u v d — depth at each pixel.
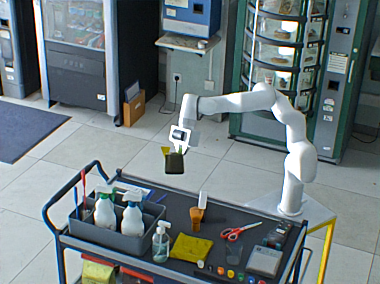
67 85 5.219
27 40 5.537
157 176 4.631
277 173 4.722
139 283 2.558
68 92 5.250
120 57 4.992
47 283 3.588
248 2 4.422
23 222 4.087
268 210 2.939
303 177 2.720
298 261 2.714
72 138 5.097
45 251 3.837
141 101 5.406
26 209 4.215
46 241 3.922
